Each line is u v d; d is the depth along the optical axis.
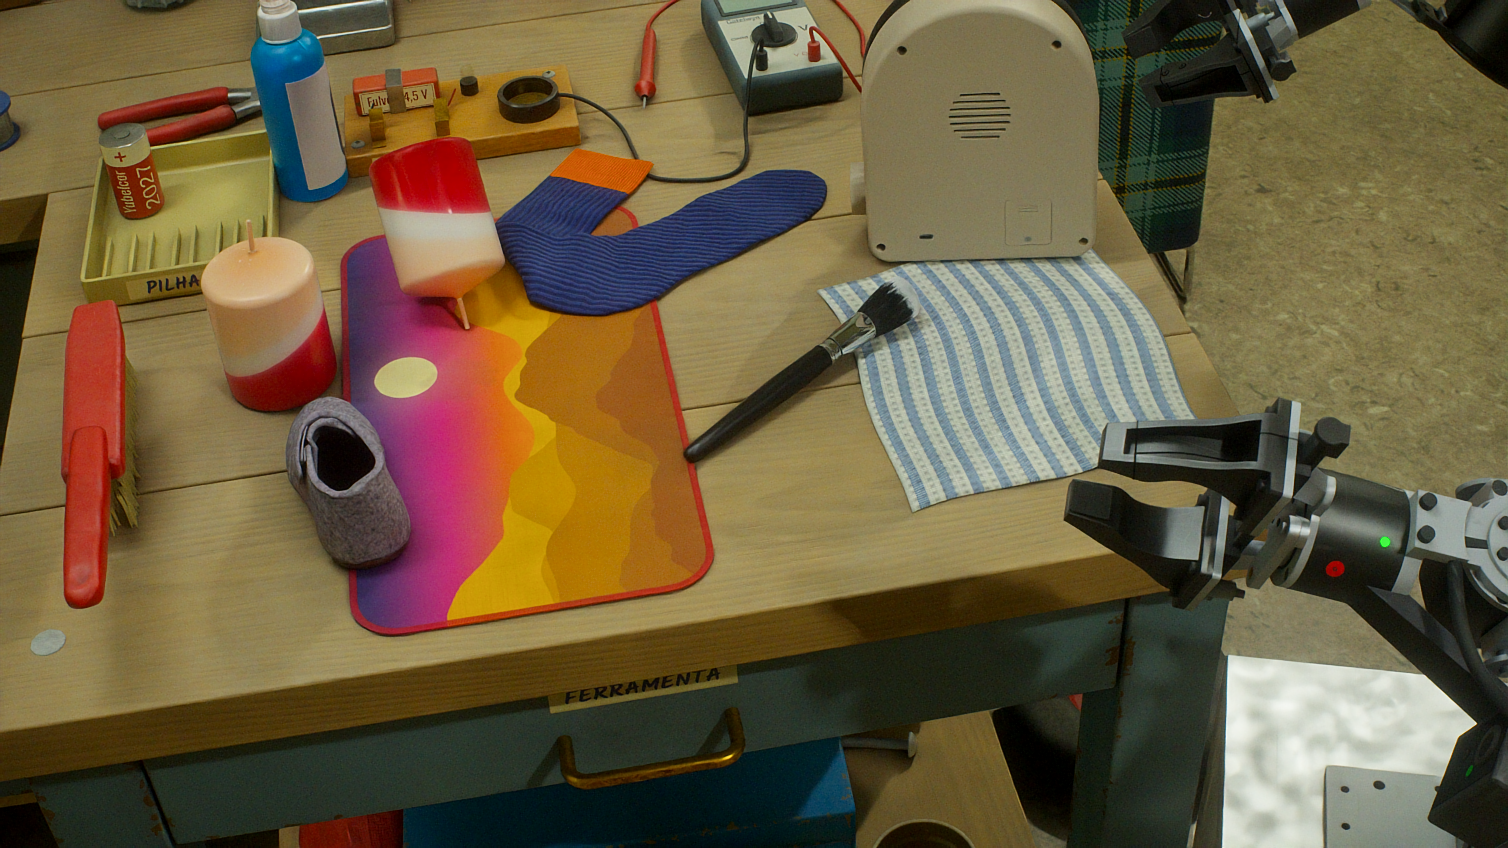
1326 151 2.939
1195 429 0.827
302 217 1.358
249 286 1.147
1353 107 3.030
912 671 1.152
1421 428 2.454
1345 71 3.113
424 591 1.072
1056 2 1.196
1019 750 2.056
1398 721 1.492
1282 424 0.811
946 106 1.202
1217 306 2.663
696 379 1.202
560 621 1.053
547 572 1.079
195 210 1.367
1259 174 2.900
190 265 1.279
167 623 1.065
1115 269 1.267
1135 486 1.111
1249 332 2.617
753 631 1.061
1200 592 0.893
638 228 1.316
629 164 1.378
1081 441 1.139
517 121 1.402
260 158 1.413
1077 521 0.887
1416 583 2.251
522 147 1.401
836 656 1.132
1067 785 2.016
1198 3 1.257
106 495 1.049
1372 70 3.112
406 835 1.614
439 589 1.072
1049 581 1.078
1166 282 2.709
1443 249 2.739
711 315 1.250
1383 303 2.651
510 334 1.241
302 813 1.138
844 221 1.321
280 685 1.027
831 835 1.625
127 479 1.132
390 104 1.416
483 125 1.403
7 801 1.863
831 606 1.060
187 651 1.048
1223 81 1.189
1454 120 2.991
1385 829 1.404
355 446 1.158
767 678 1.133
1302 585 0.854
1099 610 1.148
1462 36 1.188
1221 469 0.810
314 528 1.118
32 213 1.412
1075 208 1.241
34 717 1.017
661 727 1.144
